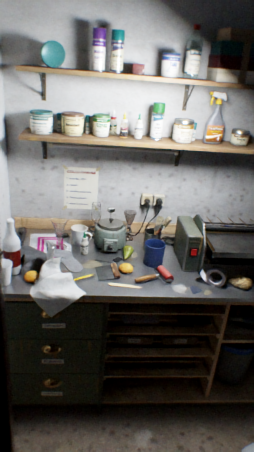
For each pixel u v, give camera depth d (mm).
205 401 2095
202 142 2009
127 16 1816
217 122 1942
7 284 1681
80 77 1917
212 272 1788
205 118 2055
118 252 2054
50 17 1793
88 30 1829
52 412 2054
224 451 1925
